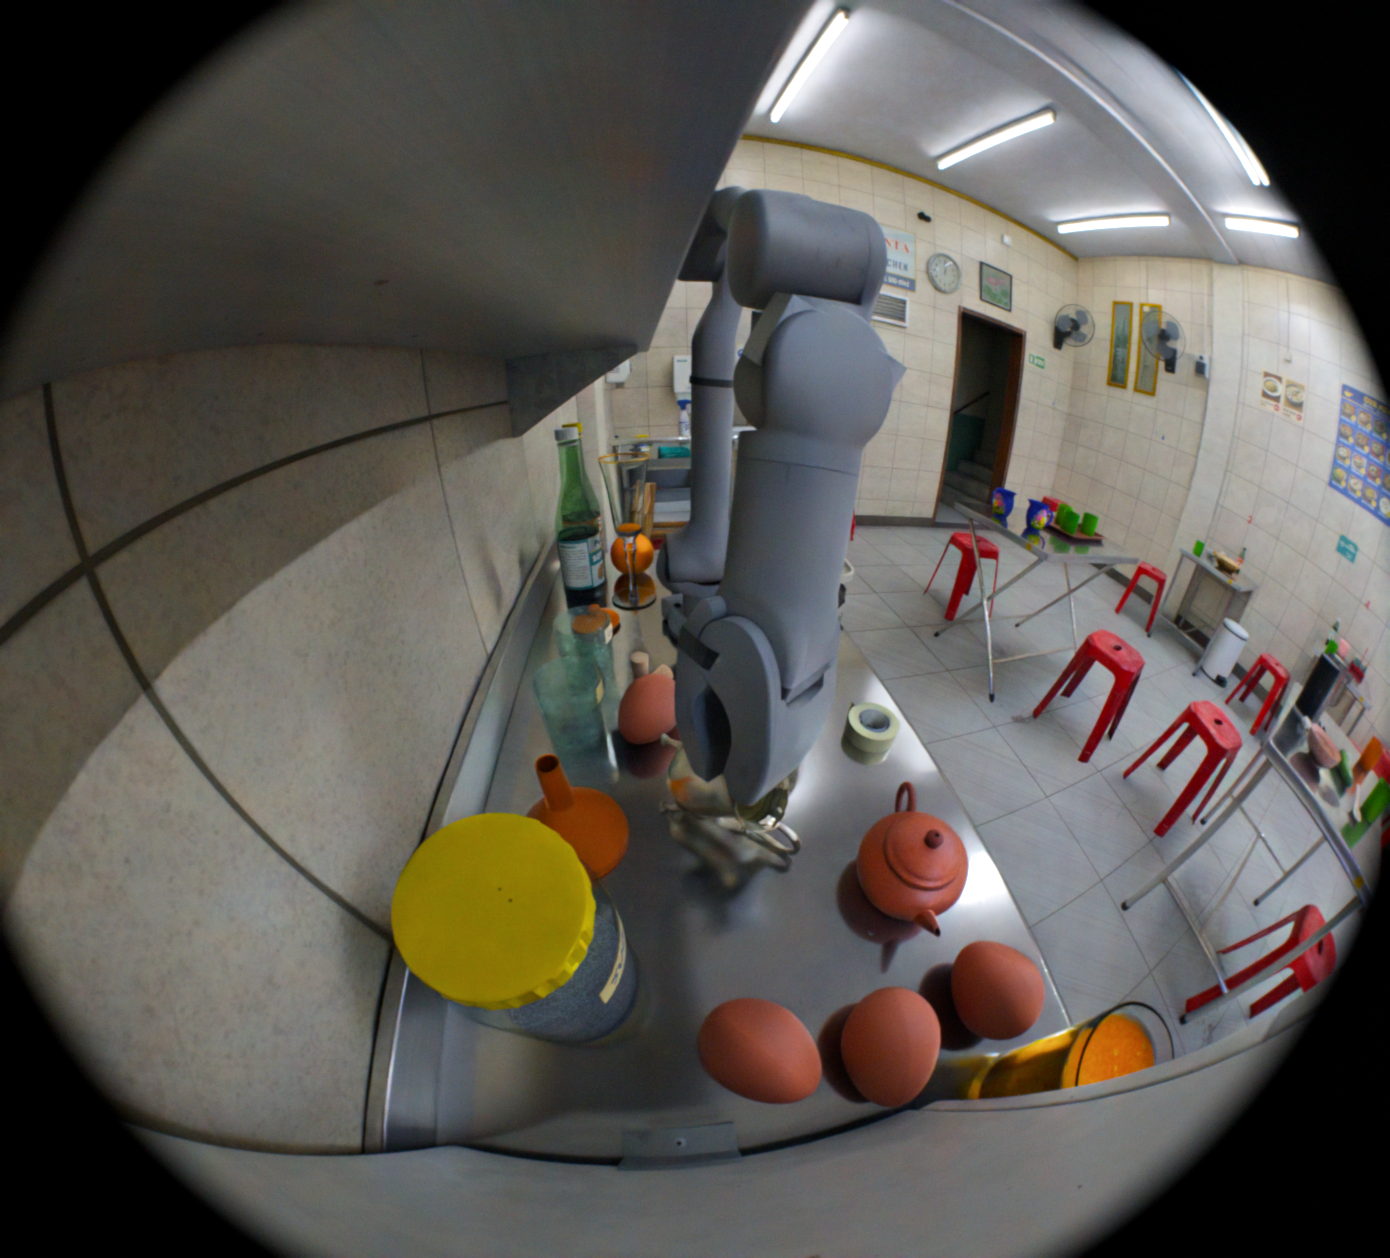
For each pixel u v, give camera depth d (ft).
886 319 8.276
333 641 0.613
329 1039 0.310
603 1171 0.301
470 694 1.239
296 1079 0.200
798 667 0.672
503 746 1.310
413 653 0.912
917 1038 0.425
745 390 0.635
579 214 0.275
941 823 0.803
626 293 0.633
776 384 0.517
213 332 0.207
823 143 5.431
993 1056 0.428
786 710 0.707
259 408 0.380
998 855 3.212
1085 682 5.273
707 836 1.039
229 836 0.305
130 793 0.168
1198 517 5.395
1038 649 6.191
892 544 10.418
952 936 0.710
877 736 1.226
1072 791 3.616
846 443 0.566
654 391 9.269
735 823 1.070
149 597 0.229
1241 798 1.155
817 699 0.795
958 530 11.770
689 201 0.261
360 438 0.676
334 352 0.528
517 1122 0.408
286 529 0.485
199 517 0.303
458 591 1.202
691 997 0.680
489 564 1.484
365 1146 0.202
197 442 0.276
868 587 8.266
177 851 0.212
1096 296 6.458
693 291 7.966
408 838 0.761
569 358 1.551
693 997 0.679
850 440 0.565
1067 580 5.461
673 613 1.866
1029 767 4.078
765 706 0.669
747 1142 0.393
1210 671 4.673
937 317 8.286
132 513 0.192
